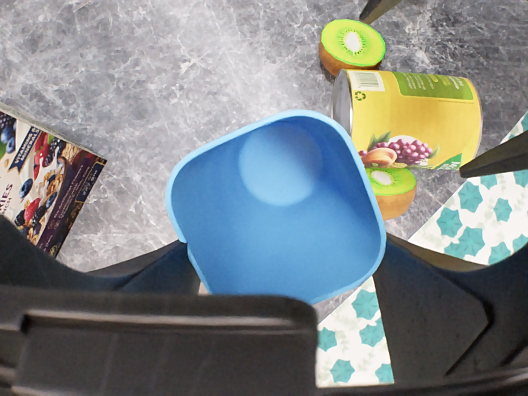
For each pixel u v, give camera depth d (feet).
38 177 0.832
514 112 1.170
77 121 1.156
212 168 0.581
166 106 1.160
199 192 0.532
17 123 0.668
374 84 0.929
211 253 0.505
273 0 1.181
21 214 0.833
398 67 1.173
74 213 1.109
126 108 1.159
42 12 1.176
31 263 0.183
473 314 0.235
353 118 0.915
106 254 1.136
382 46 1.067
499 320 0.207
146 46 1.170
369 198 0.426
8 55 1.167
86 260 1.135
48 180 0.881
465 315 0.246
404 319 0.378
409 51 1.176
